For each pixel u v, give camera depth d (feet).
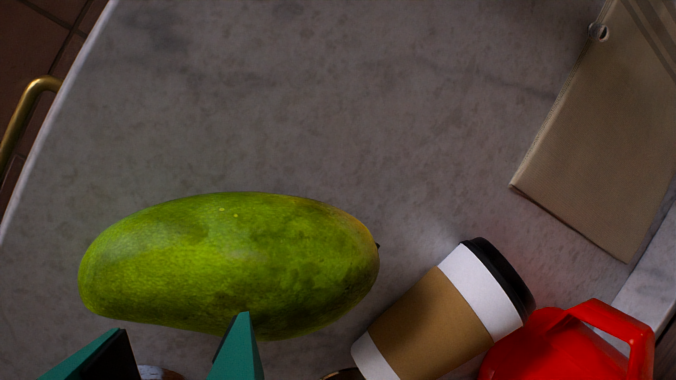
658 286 1.410
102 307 0.718
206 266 0.702
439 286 0.986
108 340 0.446
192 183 0.828
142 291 0.702
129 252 0.697
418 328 0.963
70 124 0.709
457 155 1.029
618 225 1.344
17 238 0.728
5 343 0.772
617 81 1.140
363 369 0.978
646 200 1.370
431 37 0.909
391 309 1.030
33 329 0.789
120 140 0.753
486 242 1.010
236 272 0.711
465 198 1.079
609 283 1.470
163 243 0.699
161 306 0.714
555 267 1.306
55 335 0.812
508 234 1.177
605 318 1.072
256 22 0.776
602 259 1.399
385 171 0.972
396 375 0.964
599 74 1.098
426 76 0.934
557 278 1.330
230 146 0.833
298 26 0.805
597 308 1.120
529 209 1.177
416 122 0.961
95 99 0.714
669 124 1.305
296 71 0.832
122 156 0.763
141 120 0.756
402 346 0.962
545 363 1.156
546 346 1.191
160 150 0.786
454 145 1.017
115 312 0.722
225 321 0.740
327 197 0.942
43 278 0.769
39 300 0.778
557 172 1.149
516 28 0.978
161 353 0.916
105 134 0.739
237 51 0.781
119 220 0.750
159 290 0.702
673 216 1.461
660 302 1.383
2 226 0.715
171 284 0.701
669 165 1.364
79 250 0.783
